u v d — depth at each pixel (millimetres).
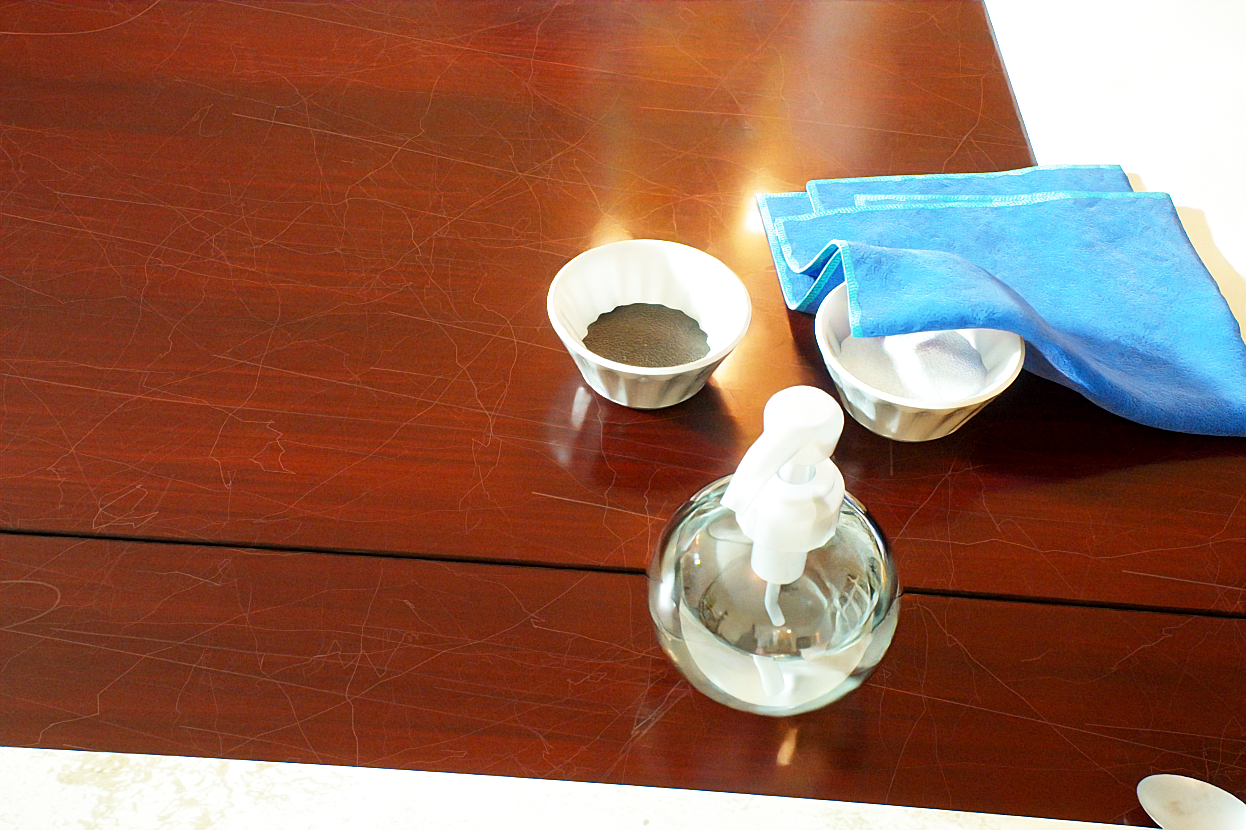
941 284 595
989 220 687
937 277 599
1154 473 594
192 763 492
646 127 739
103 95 740
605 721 509
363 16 796
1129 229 678
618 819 483
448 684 517
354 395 608
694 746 503
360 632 530
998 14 810
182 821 479
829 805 490
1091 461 598
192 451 585
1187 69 780
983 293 590
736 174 716
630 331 616
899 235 678
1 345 621
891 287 601
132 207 683
